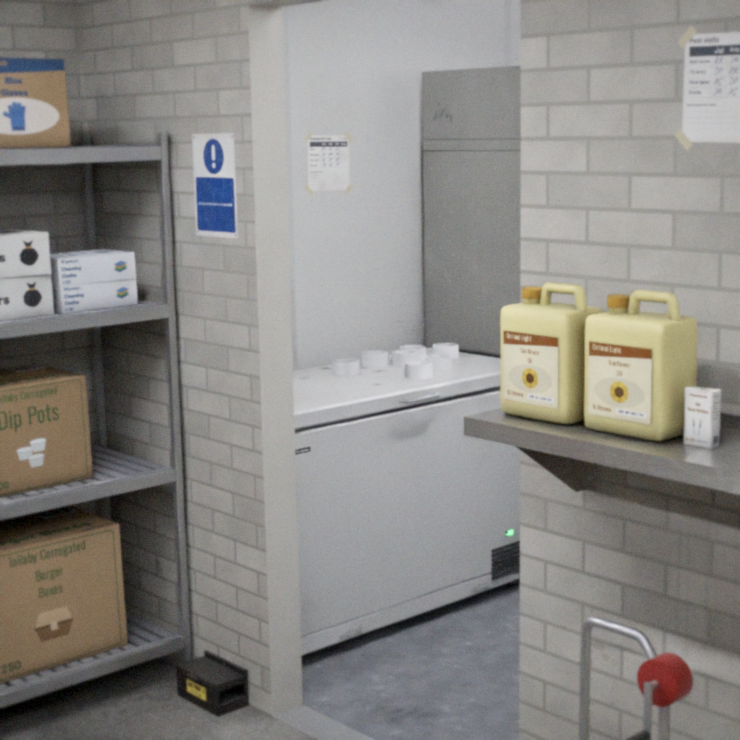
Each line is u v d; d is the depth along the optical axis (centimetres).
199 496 415.3
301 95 494.0
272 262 380.8
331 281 514.9
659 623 286.4
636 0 269.3
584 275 289.1
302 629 434.7
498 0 558.2
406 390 453.8
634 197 276.4
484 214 515.2
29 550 390.8
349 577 446.1
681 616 281.7
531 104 293.8
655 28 266.9
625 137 276.0
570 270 291.8
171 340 408.1
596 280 286.8
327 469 433.6
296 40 489.3
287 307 386.5
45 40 422.0
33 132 373.0
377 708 405.9
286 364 388.8
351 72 508.9
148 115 408.2
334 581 441.7
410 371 473.5
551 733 315.0
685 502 277.0
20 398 384.0
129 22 409.3
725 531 270.5
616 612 295.0
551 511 305.6
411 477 460.2
